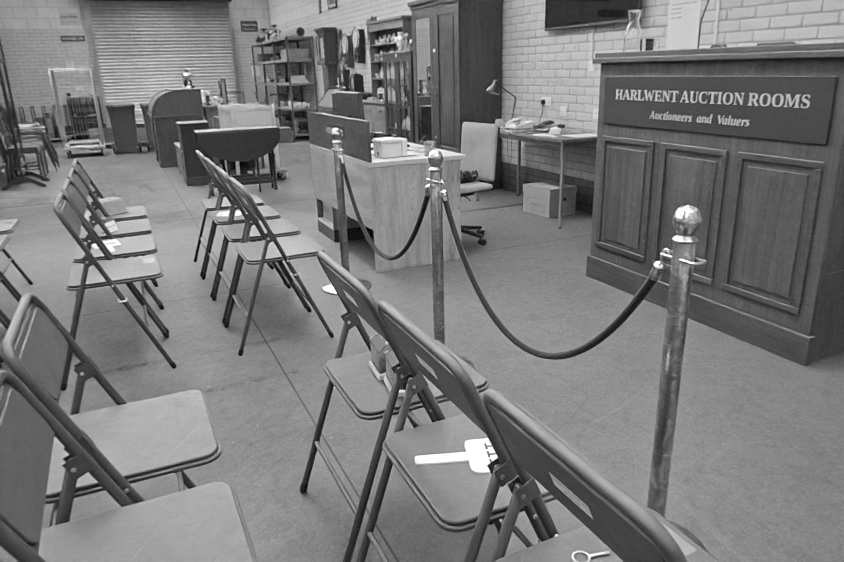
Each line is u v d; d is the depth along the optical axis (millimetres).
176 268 4523
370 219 4210
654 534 711
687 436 2324
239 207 3755
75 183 3465
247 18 15661
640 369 2848
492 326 3366
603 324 3355
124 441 1538
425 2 6943
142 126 12921
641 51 3388
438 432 1546
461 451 1467
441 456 1442
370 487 1665
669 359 1560
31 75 14058
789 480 2061
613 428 2389
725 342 3099
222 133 7000
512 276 4165
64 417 1285
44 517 1972
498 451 1185
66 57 14252
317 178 5221
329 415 2531
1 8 13494
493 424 1085
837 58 2503
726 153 3032
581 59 5662
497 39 6674
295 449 2307
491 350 3080
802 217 2745
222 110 8581
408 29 8495
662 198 3459
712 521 1886
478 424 1187
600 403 2569
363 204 4290
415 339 1289
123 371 2952
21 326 1360
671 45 4728
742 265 3052
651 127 3436
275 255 3090
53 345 1488
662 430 1622
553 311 3551
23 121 14227
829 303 2804
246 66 15954
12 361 1223
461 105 6702
